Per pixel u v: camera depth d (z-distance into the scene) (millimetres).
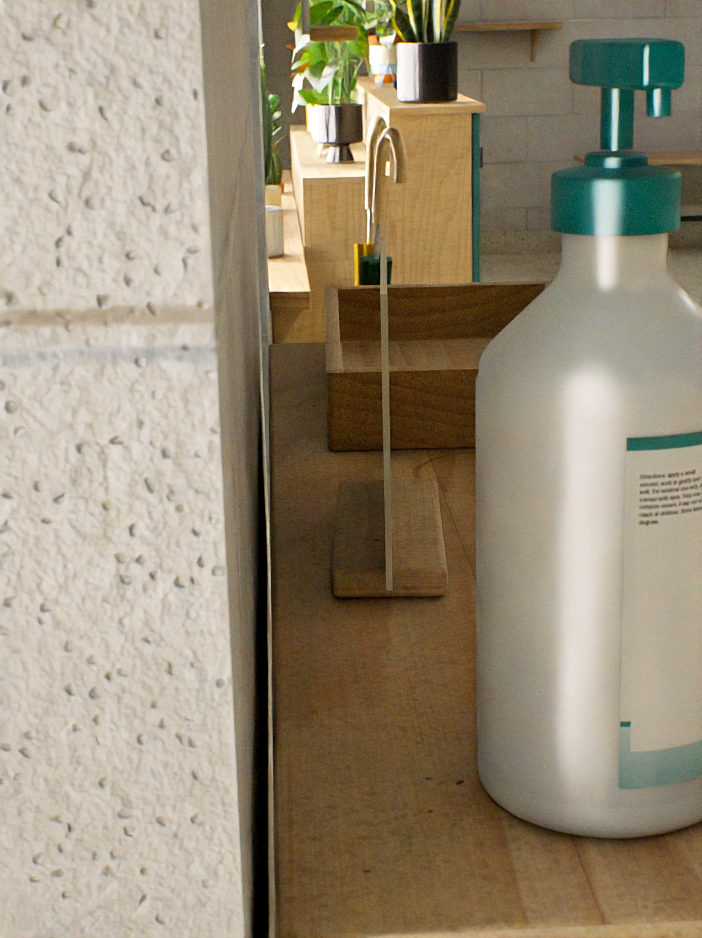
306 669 549
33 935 349
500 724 438
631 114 409
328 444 819
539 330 412
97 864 345
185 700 336
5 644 330
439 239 3982
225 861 346
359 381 808
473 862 422
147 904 348
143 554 327
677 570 408
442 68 3960
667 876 413
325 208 3948
